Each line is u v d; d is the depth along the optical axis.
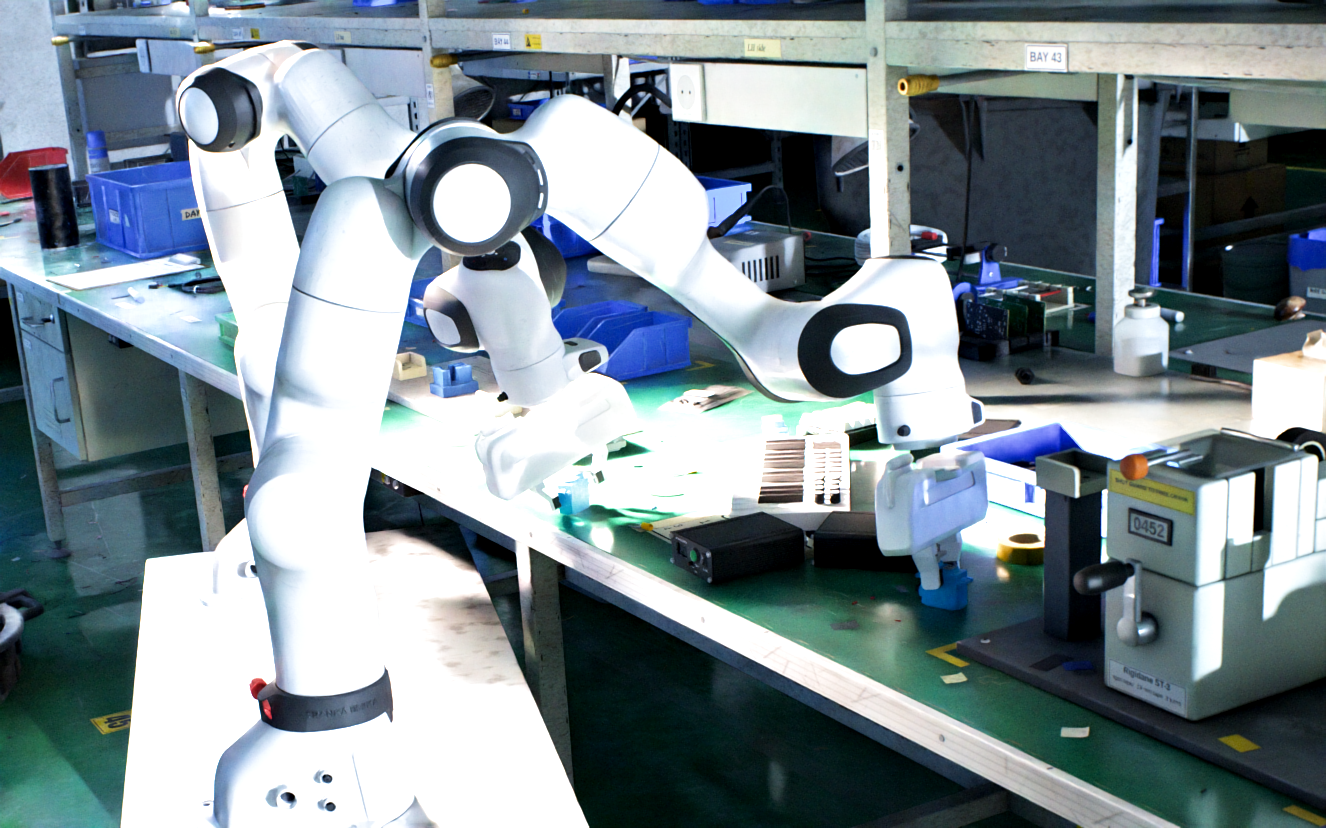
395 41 3.902
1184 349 2.834
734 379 2.926
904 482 1.852
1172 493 1.565
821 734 3.634
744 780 3.477
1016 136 4.153
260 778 1.919
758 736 3.651
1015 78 2.903
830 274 3.579
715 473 2.463
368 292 1.786
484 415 2.798
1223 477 1.555
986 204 4.226
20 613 4.232
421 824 1.941
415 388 3.000
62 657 4.414
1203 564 1.559
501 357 2.250
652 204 1.777
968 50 2.399
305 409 1.881
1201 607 1.570
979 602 1.946
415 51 3.821
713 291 1.927
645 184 1.773
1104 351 2.858
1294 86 2.482
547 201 1.757
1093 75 2.761
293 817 1.933
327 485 1.786
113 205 4.716
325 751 1.918
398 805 1.964
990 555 2.075
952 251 3.349
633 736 3.705
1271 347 2.798
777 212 9.486
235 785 1.924
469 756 2.088
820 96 2.683
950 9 2.631
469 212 1.711
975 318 2.980
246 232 2.486
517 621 4.363
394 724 2.190
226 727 2.227
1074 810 1.550
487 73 4.532
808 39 2.684
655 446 2.610
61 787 3.725
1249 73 2.023
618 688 3.937
